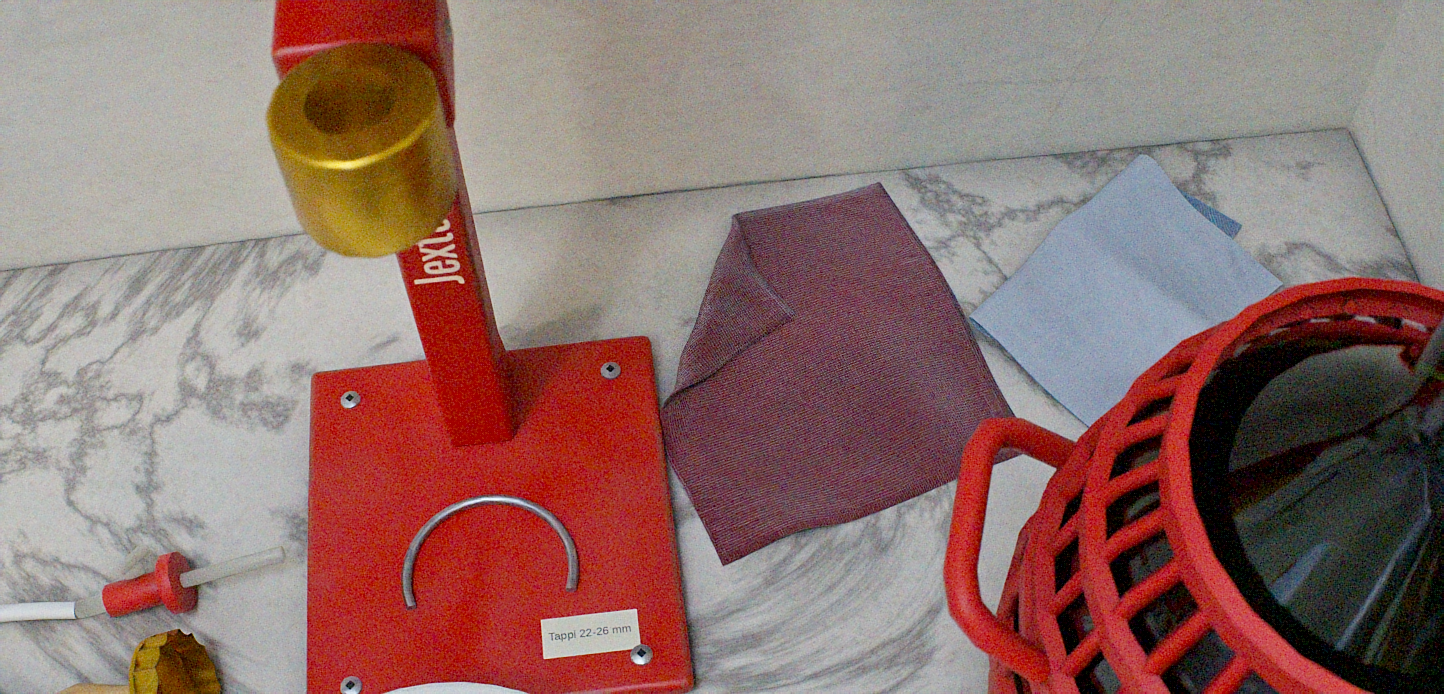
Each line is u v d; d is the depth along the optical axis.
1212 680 0.517
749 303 0.912
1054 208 0.957
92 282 0.936
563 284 0.929
